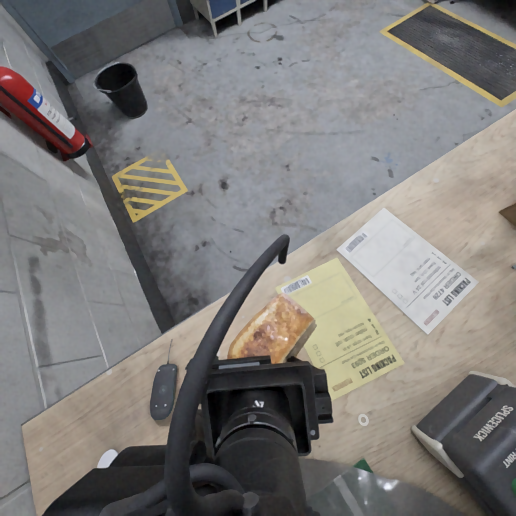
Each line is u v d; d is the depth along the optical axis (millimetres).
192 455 125
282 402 174
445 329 372
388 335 378
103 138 1853
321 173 1513
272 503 82
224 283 1343
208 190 1571
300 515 102
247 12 2193
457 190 447
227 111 1795
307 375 194
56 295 655
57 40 1884
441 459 285
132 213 1578
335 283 413
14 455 385
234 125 1739
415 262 409
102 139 1851
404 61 1755
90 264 888
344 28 1959
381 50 1822
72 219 955
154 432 371
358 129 1595
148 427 374
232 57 2001
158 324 1116
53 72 2010
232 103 1817
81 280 788
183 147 1724
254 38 2052
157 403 356
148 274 1360
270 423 145
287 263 438
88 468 365
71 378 554
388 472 322
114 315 844
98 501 95
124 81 1821
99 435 378
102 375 409
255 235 1421
